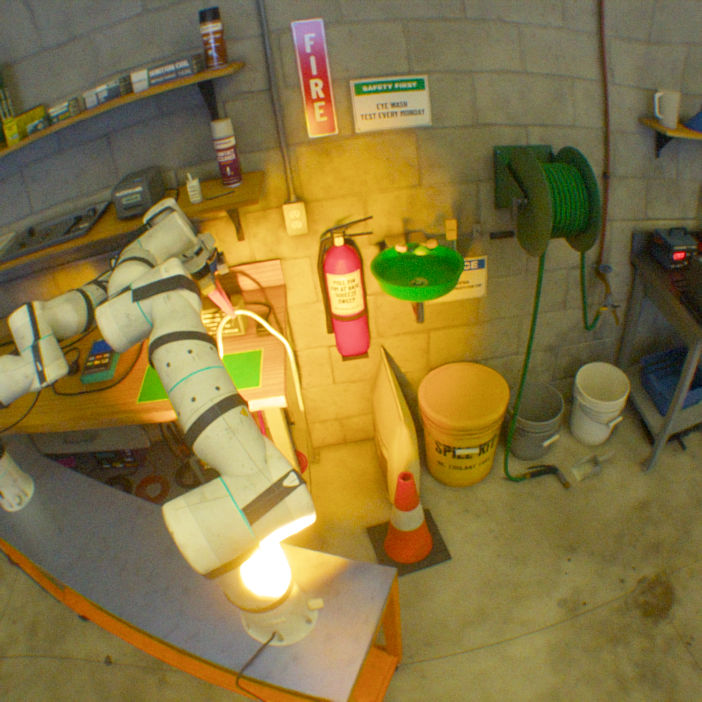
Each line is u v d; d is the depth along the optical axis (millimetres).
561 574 1636
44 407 1412
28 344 905
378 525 1974
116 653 1487
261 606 740
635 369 2208
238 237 1720
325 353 2057
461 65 1423
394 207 1717
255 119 1489
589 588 1541
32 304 918
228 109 1457
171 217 1144
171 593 939
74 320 1027
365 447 2348
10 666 1414
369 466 2253
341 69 1415
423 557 1819
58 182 1500
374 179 1650
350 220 1732
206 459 705
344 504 2098
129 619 871
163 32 1253
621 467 1989
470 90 1478
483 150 1611
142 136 1466
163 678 1412
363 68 1418
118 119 1412
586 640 1349
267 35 1303
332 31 1332
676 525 1632
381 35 1350
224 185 1489
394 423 1780
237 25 1282
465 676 1360
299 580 961
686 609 1320
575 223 1409
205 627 868
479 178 1673
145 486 1988
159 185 1479
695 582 1390
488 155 1622
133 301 791
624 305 2059
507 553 1779
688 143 1573
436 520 1970
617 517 1779
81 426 1364
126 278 883
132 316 796
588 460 2051
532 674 1297
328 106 1483
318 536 1859
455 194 1703
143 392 1424
